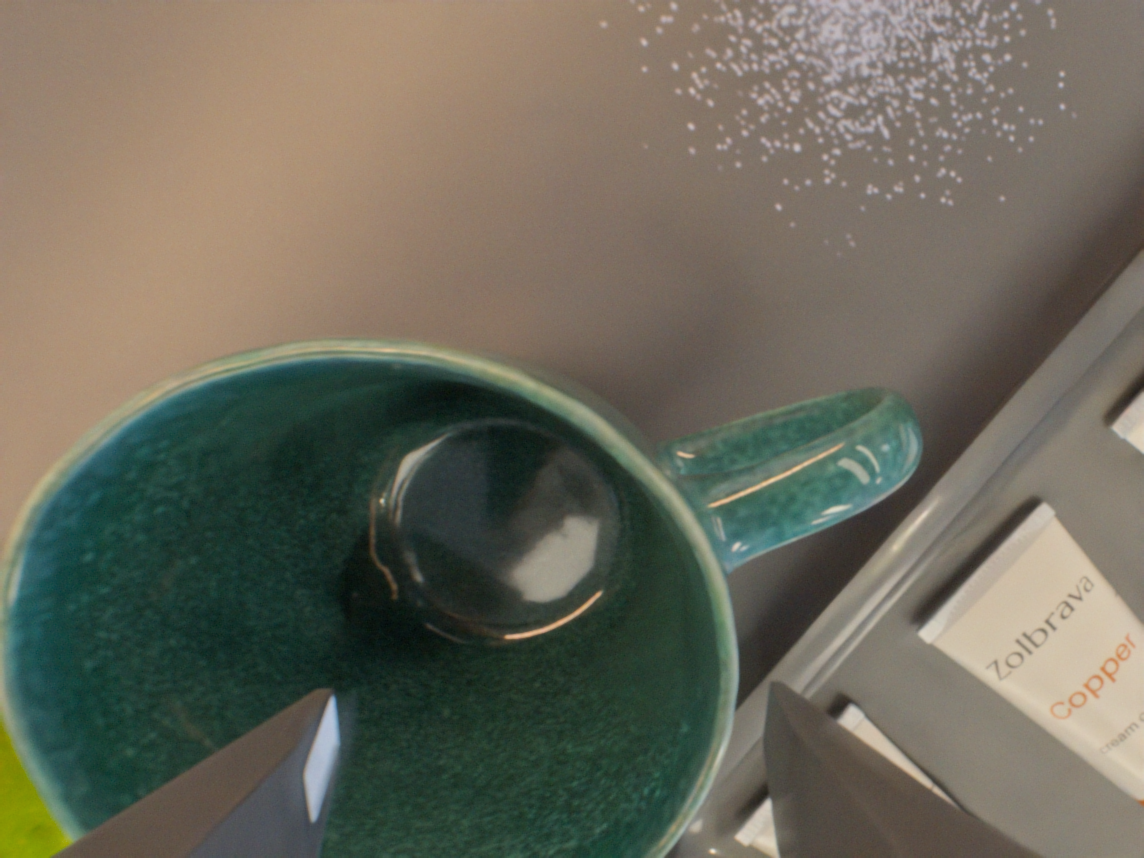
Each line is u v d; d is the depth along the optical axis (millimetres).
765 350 211
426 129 185
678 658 160
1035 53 206
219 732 143
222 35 174
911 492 227
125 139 175
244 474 145
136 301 182
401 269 191
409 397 173
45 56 169
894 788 99
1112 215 220
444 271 192
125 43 171
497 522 200
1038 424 207
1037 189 214
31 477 186
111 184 176
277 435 145
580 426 117
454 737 178
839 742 109
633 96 191
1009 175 212
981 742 246
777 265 206
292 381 117
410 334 194
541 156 191
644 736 158
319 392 134
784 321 210
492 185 190
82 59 170
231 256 184
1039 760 251
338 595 181
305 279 187
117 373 185
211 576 147
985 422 206
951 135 207
